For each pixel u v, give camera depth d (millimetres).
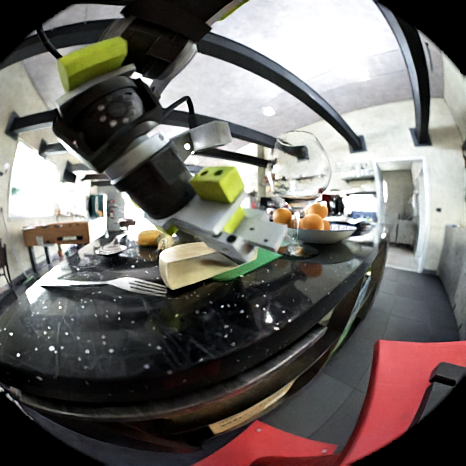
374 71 745
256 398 218
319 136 2908
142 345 62
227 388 59
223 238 102
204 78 1725
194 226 109
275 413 312
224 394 54
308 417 235
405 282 1233
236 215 113
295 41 775
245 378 67
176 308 105
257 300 119
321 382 452
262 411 297
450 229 737
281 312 99
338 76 1217
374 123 1725
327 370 531
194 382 53
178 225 130
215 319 94
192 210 118
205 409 182
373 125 1761
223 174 96
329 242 323
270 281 155
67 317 63
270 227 105
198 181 103
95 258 205
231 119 3180
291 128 3403
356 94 1474
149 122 83
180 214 120
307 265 195
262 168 4585
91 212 5346
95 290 111
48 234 1494
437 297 609
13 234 968
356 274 166
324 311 118
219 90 2081
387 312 863
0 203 650
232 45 624
